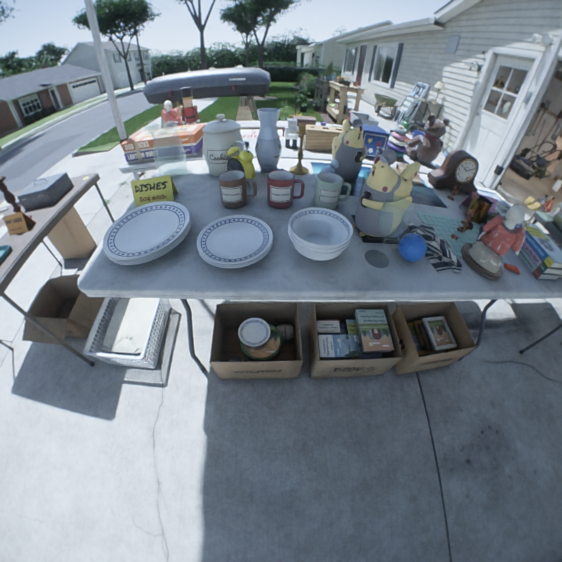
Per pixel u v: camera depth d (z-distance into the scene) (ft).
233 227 2.017
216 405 3.332
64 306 4.236
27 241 2.161
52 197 2.655
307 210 1.874
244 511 2.404
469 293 1.740
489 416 3.092
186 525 2.210
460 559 1.761
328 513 2.402
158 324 3.906
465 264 1.949
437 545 1.958
